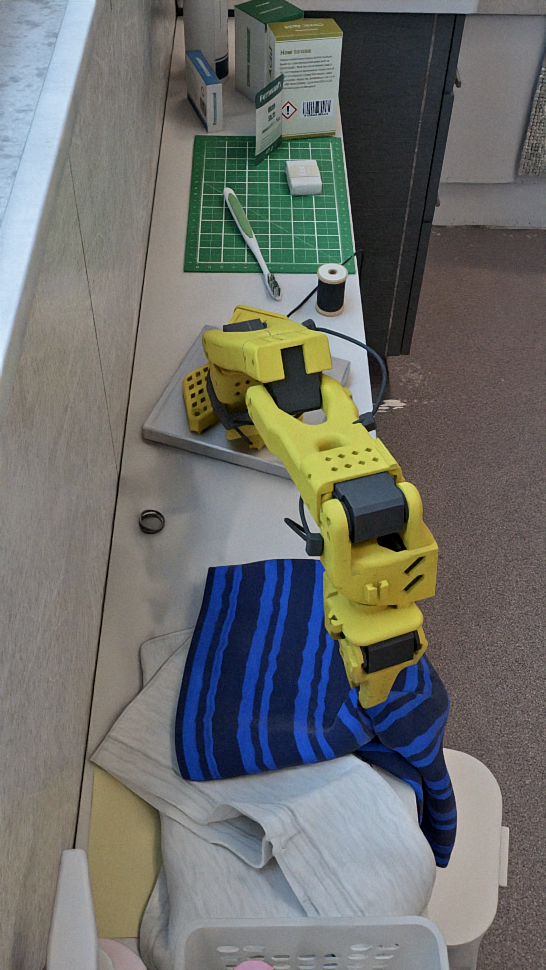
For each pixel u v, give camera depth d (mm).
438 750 655
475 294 2217
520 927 1319
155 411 844
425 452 1896
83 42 628
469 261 2299
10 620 449
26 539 480
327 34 1086
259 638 690
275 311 962
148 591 740
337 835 569
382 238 1695
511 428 1944
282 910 570
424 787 676
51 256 536
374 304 1808
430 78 1471
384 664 557
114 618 724
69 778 600
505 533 1770
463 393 2006
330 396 611
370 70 1461
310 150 1155
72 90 587
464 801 1134
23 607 475
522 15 1984
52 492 543
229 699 652
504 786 1453
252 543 773
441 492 1830
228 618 705
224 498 803
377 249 1713
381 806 573
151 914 578
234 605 713
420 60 1449
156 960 548
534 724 1521
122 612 728
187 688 659
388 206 1645
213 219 1058
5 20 649
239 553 766
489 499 1822
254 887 578
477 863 1087
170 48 1300
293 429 580
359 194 1626
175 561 759
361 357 920
